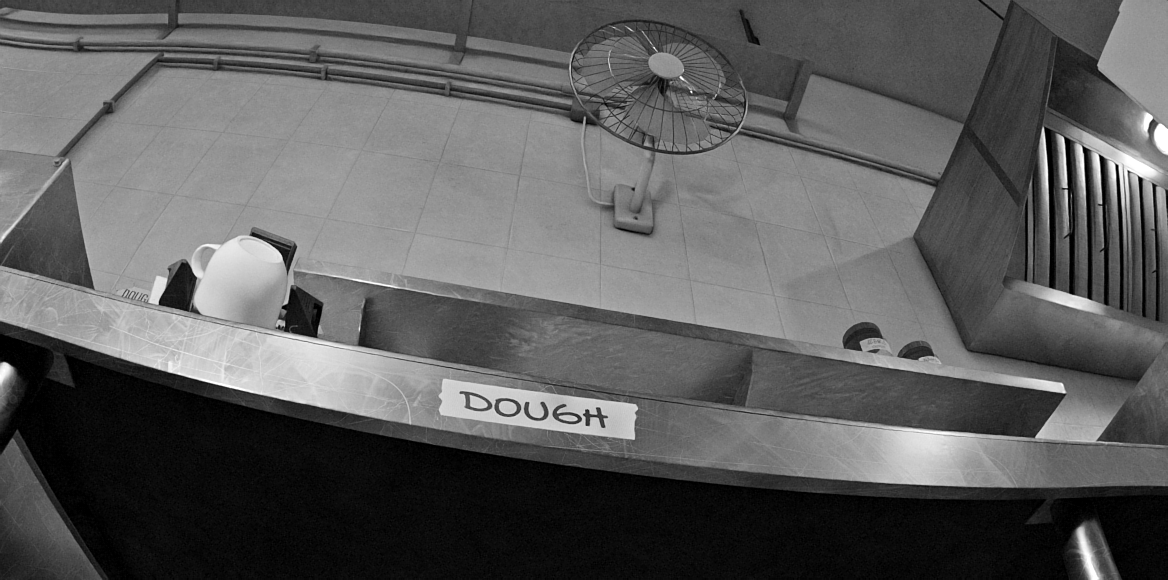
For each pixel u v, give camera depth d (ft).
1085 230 5.551
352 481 1.364
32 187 1.579
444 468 1.326
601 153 6.602
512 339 3.564
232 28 7.399
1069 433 5.035
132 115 5.692
